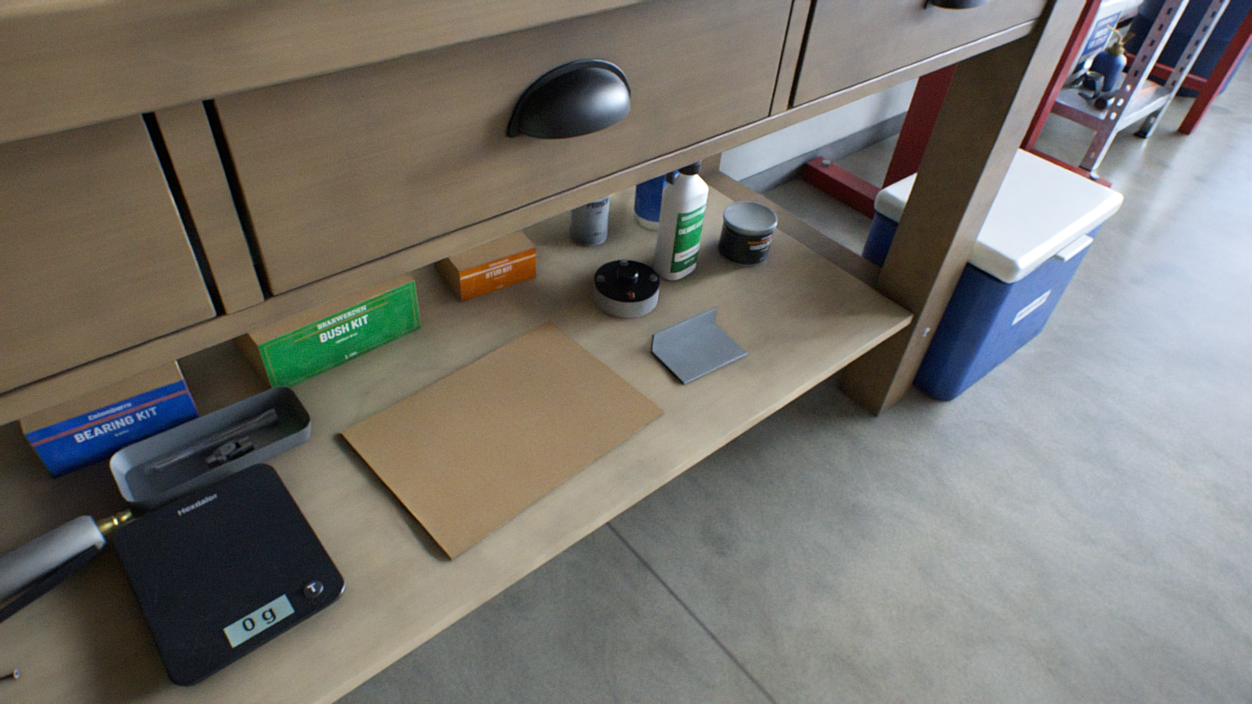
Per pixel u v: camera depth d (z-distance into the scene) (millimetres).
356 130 439
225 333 460
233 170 411
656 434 1022
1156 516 1285
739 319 1209
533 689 1005
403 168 473
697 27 570
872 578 1161
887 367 1339
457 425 1005
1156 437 1419
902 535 1221
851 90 757
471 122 487
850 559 1182
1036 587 1170
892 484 1295
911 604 1134
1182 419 1459
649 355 1134
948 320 1356
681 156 643
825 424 1385
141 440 946
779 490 1270
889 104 2132
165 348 440
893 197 1352
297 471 940
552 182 561
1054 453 1373
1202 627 1141
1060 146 2261
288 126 413
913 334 1272
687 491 1255
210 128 391
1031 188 1404
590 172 581
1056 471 1342
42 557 797
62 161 355
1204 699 1061
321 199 449
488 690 1000
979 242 1264
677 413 1053
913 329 1265
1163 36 1909
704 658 1051
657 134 606
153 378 927
